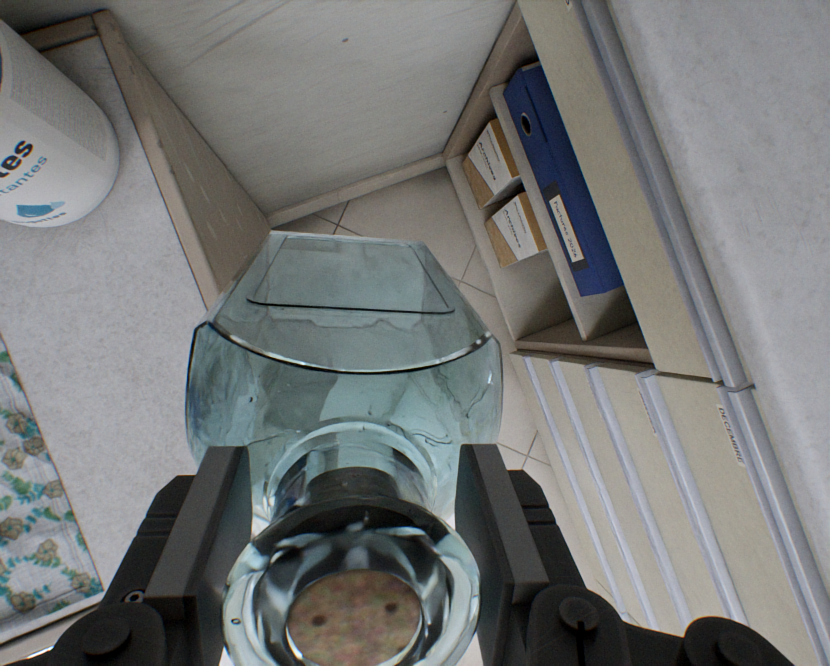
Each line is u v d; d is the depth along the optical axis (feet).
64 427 1.324
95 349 1.336
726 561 1.996
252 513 0.381
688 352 1.734
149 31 1.511
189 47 1.646
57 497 1.316
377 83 2.387
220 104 2.053
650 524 2.497
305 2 1.643
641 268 1.815
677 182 1.489
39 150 1.037
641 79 1.374
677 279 1.614
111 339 1.341
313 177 3.363
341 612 0.292
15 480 1.306
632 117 1.513
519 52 2.432
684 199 1.487
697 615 2.426
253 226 2.780
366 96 2.478
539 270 3.901
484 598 0.301
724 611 2.116
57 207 1.218
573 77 1.782
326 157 3.090
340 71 2.152
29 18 1.308
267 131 2.448
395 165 3.797
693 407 1.825
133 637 0.223
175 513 0.311
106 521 1.330
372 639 0.299
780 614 1.783
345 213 4.143
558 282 3.914
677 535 2.318
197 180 1.723
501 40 2.330
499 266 3.869
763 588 1.823
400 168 3.867
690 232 1.521
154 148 1.347
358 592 0.289
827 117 1.339
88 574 1.319
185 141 1.779
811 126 1.333
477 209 3.861
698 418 1.820
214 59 1.755
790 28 1.334
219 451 0.344
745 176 1.310
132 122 1.358
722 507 1.883
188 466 1.354
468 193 3.857
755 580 1.853
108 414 1.336
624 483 2.683
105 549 1.328
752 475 1.624
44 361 1.322
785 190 1.321
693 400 1.809
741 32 1.319
